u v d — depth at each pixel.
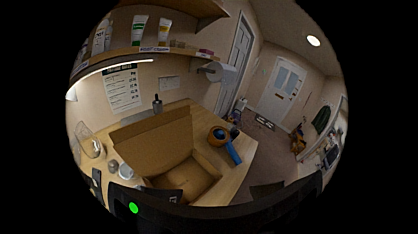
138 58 0.170
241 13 0.522
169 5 0.174
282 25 0.592
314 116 1.125
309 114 1.410
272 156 1.284
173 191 0.061
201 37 0.488
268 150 1.414
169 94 0.578
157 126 0.156
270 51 1.723
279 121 2.245
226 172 0.283
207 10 0.243
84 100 0.108
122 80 0.279
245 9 0.513
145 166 0.153
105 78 0.193
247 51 1.331
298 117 1.732
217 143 0.353
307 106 1.431
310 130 1.136
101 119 0.234
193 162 0.297
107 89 0.225
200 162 0.286
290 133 1.989
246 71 1.674
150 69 0.379
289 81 1.689
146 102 0.461
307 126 1.340
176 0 0.141
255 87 2.496
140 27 0.123
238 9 0.468
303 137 1.341
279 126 2.265
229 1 0.339
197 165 0.290
